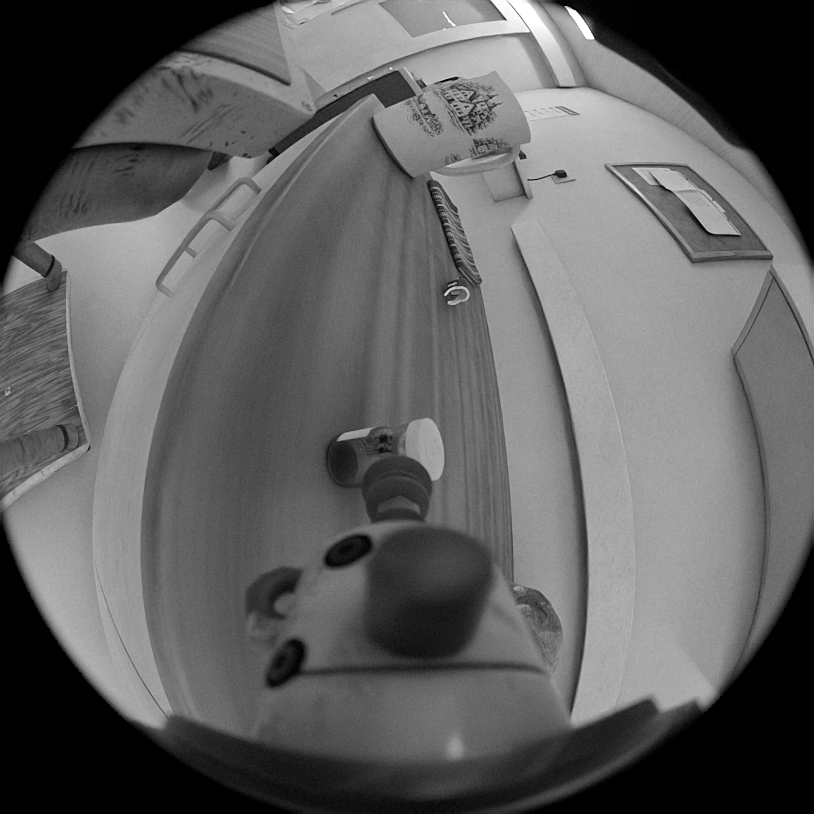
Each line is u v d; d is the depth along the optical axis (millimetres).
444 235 537
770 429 242
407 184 399
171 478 75
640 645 301
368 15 637
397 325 253
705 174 472
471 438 382
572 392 531
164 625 52
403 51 1107
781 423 201
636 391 506
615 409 519
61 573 223
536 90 1388
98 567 235
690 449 405
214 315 101
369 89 863
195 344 97
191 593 66
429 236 427
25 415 200
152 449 90
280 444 122
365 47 1034
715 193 432
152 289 714
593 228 683
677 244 526
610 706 229
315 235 169
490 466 449
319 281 167
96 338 513
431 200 528
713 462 364
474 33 841
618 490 426
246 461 105
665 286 525
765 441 261
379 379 209
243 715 52
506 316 721
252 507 102
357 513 158
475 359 501
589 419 497
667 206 551
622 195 666
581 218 715
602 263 636
